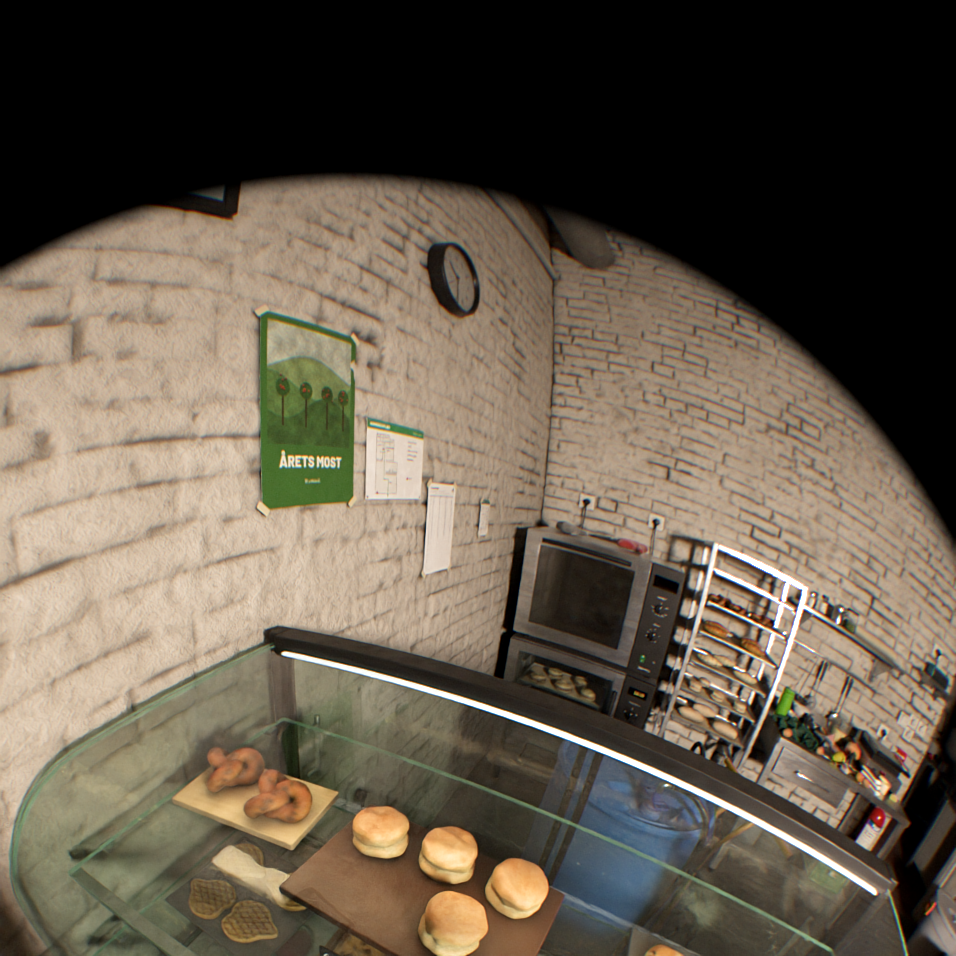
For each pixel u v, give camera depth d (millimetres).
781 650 1716
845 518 966
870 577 1049
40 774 583
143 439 450
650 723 2520
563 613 2301
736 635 1860
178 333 353
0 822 549
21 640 471
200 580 676
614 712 2034
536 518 2064
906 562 783
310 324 486
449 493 1191
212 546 660
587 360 1293
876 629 1185
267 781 658
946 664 855
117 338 298
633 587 1605
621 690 1925
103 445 409
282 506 725
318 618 988
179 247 213
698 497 1522
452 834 585
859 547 1004
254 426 573
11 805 560
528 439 1558
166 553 594
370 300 529
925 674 993
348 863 610
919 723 1194
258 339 453
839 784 1419
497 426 1256
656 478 1598
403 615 1308
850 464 712
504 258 645
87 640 561
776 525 1322
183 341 370
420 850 629
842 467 769
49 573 457
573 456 1775
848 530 999
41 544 422
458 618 1672
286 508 747
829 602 1343
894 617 1046
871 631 1219
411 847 632
